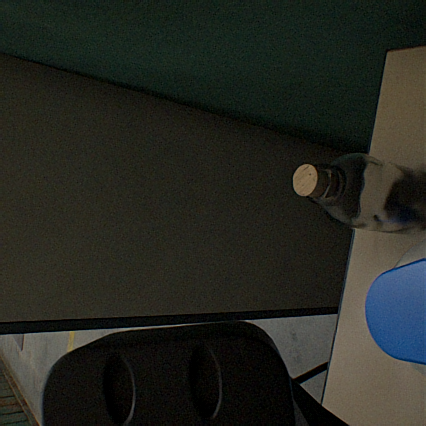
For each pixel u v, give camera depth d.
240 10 0.322
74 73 0.630
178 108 0.741
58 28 0.432
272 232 0.912
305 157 0.935
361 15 0.297
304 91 0.526
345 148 0.950
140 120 0.704
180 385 0.082
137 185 0.718
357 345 0.297
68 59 0.552
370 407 0.285
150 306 0.768
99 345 0.084
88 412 0.082
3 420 2.915
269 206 0.896
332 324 1.208
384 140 0.294
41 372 3.042
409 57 0.284
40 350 3.093
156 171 0.735
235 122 0.814
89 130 0.659
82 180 0.664
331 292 1.057
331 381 0.311
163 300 0.781
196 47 0.425
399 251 0.279
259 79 0.505
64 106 0.632
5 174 0.601
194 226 0.796
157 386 0.082
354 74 0.428
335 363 0.310
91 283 0.698
